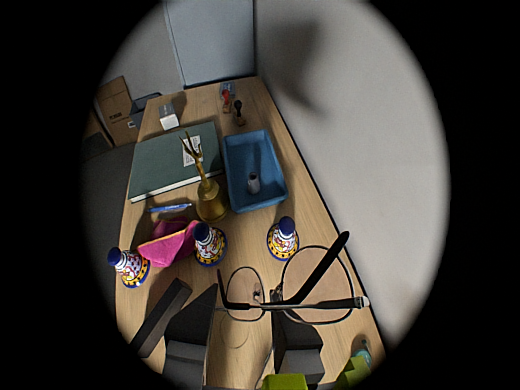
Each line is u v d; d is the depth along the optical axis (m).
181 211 0.452
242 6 0.695
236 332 0.319
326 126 0.410
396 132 0.232
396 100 0.219
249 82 0.805
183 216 0.441
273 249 0.395
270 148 0.531
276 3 0.510
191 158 0.519
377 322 0.335
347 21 0.265
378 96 0.249
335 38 0.307
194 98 0.733
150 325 0.265
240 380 0.276
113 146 1.877
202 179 0.374
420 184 0.208
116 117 1.682
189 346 0.085
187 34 0.706
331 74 0.348
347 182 0.374
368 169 0.305
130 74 1.522
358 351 0.286
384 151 0.261
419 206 0.215
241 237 0.419
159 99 0.737
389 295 0.294
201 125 0.600
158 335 0.289
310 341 0.099
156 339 0.287
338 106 0.351
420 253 0.220
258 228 0.432
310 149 0.515
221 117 0.661
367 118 0.282
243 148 0.568
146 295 0.343
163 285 0.357
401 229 0.252
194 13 0.655
